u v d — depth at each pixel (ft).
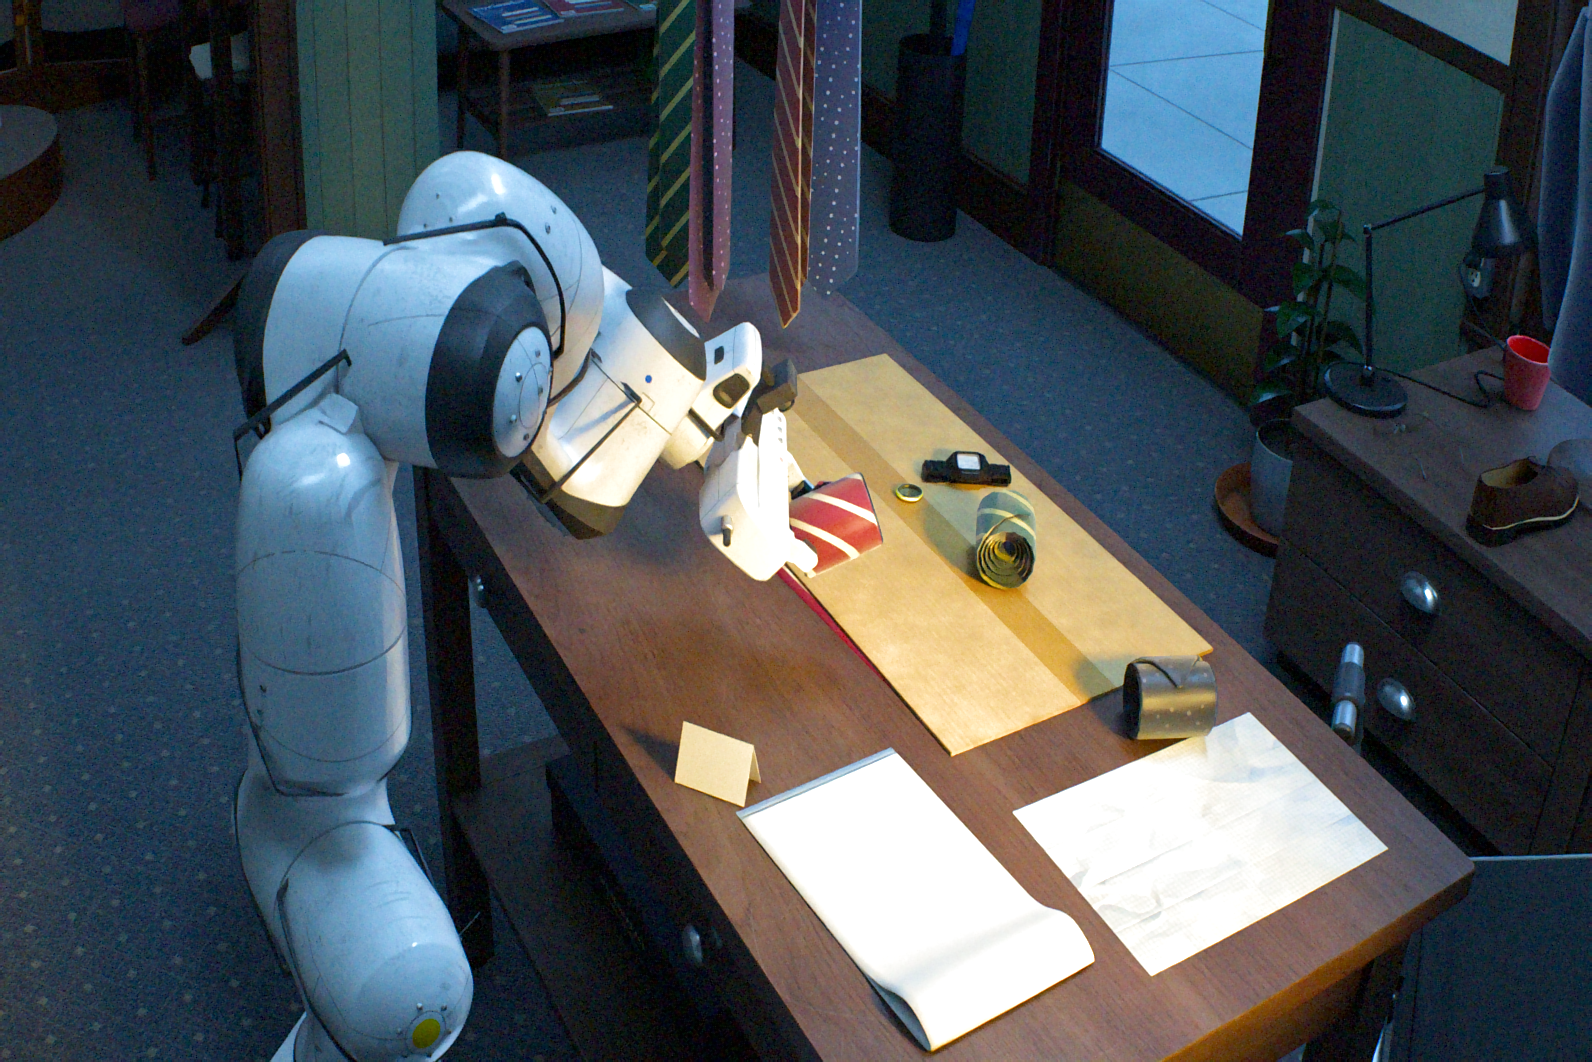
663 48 6.503
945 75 14.944
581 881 7.284
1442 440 9.405
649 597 5.650
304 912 3.413
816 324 7.347
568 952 6.938
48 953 8.007
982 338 14.082
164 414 12.557
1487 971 5.536
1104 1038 4.159
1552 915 5.648
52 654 10.042
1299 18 11.828
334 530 3.079
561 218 3.631
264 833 3.507
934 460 6.332
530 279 3.373
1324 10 11.456
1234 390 13.376
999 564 5.746
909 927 4.459
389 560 3.205
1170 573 11.349
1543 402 9.911
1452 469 9.131
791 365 4.899
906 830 4.772
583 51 19.984
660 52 6.514
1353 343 11.195
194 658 10.109
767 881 4.593
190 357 13.331
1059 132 14.755
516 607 5.697
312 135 12.350
